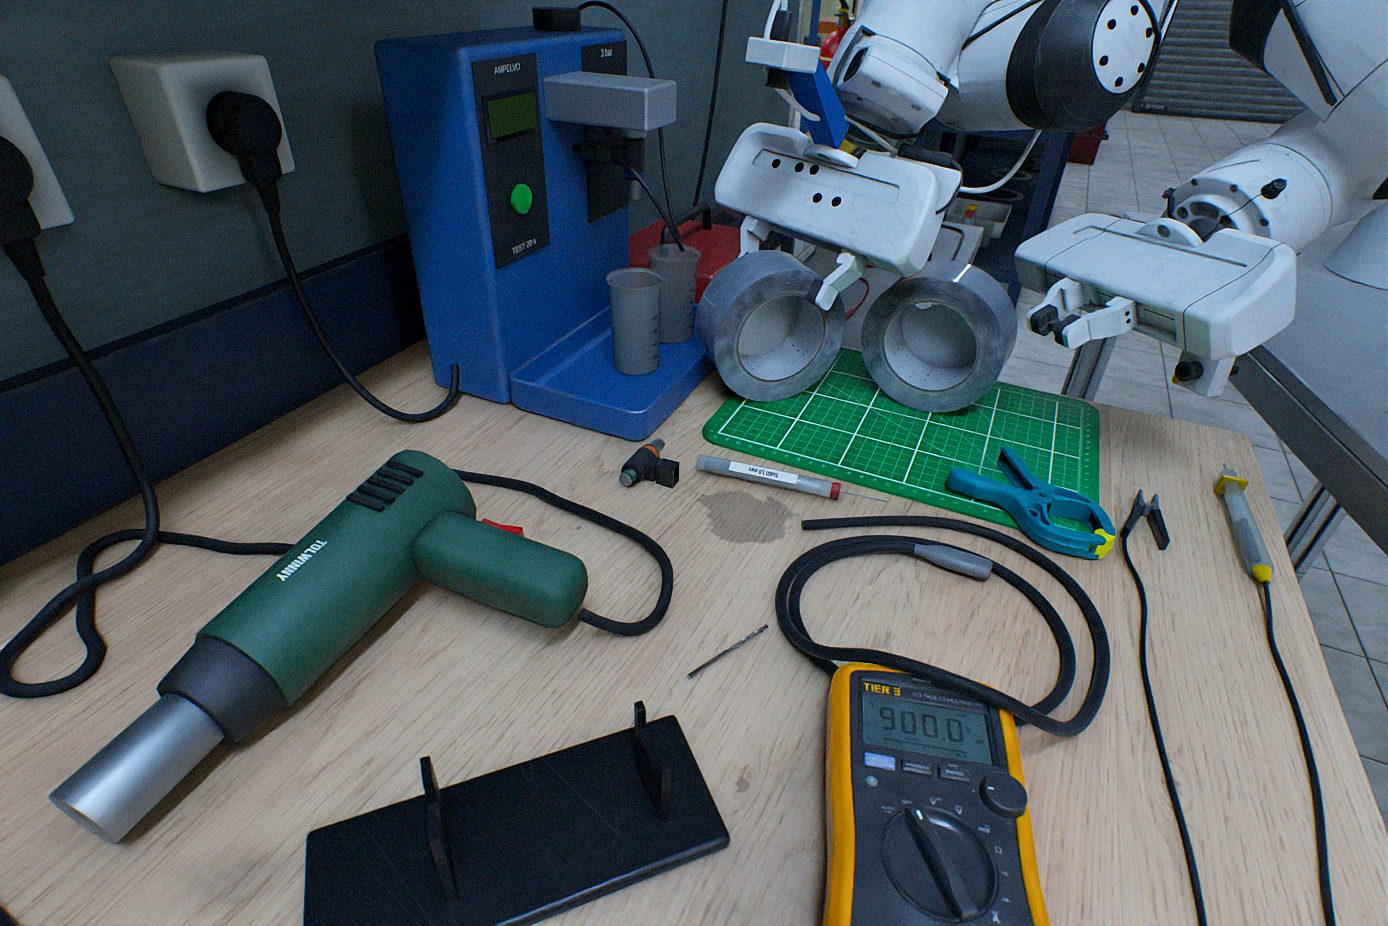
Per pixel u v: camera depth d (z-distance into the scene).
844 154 0.565
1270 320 0.468
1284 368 0.662
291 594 0.363
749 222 0.628
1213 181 0.528
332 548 0.385
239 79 0.493
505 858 0.309
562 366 0.678
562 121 0.593
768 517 0.517
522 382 0.605
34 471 0.455
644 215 1.156
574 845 0.314
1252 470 0.585
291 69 0.572
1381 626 1.697
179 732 0.322
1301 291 0.815
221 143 0.489
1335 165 0.506
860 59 0.517
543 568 0.394
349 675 0.394
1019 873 0.283
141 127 0.483
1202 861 0.327
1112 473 0.575
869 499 0.538
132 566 0.450
